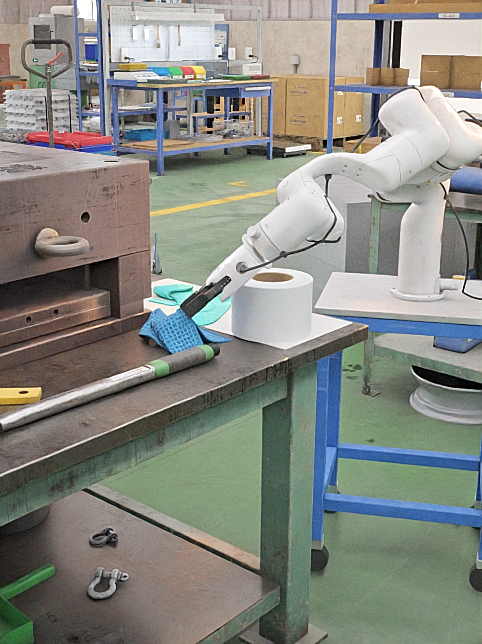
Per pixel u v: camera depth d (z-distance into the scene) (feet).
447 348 10.719
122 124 37.571
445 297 7.088
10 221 4.968
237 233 20.089
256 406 5.696
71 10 45.333
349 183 14.549
